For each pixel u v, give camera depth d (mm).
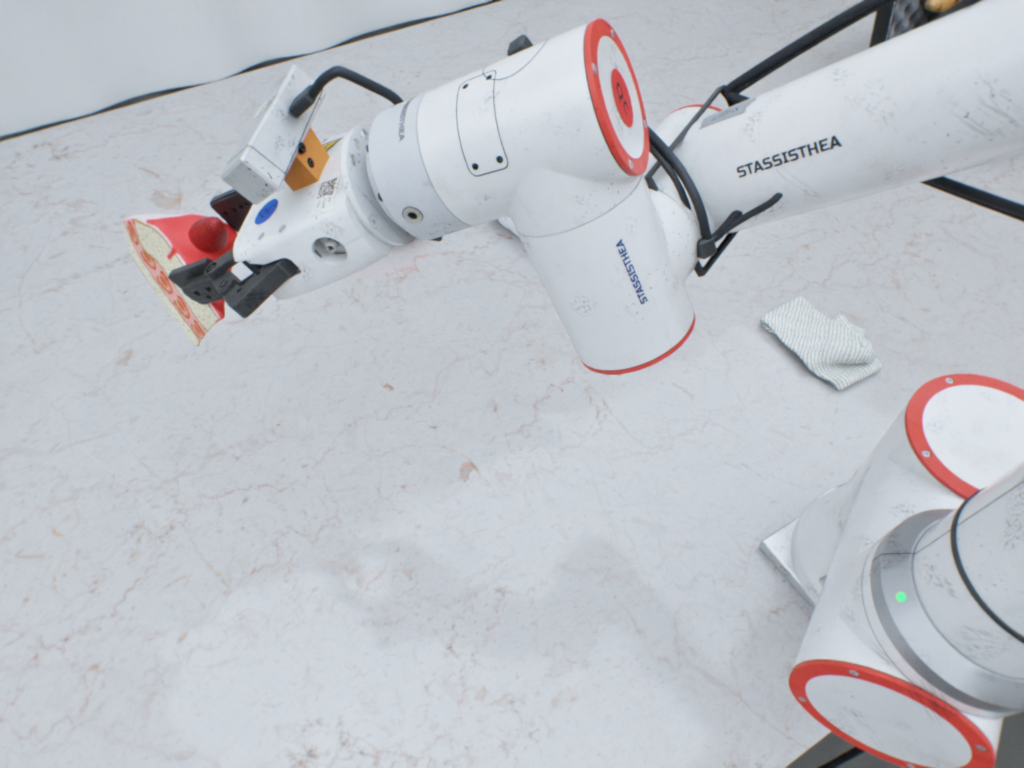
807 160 401
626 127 376
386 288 909
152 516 718
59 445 767
